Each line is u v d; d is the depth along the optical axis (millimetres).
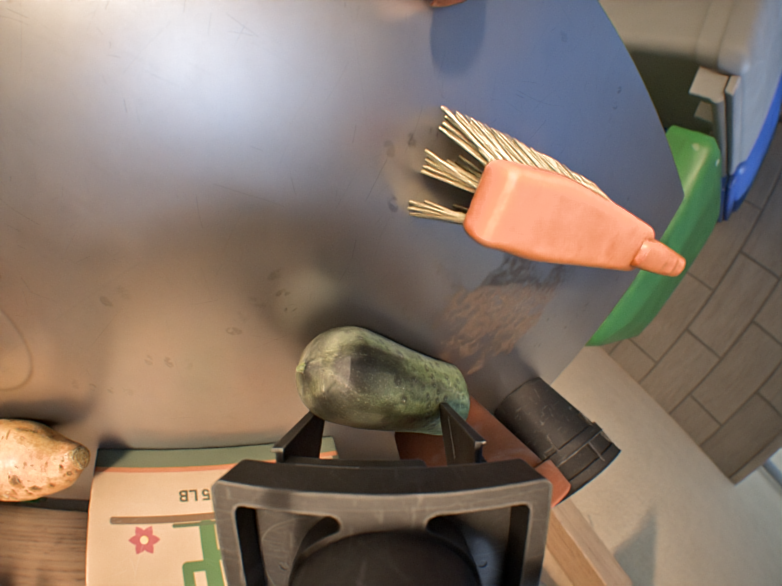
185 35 61
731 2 207
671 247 404
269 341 149
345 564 52
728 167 472
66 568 106
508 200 81
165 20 55
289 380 173
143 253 94
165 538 113
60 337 88
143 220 87
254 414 179
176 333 120
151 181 82
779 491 644
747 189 631
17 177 52
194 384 142
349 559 53
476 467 83
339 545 60
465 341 235
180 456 163
